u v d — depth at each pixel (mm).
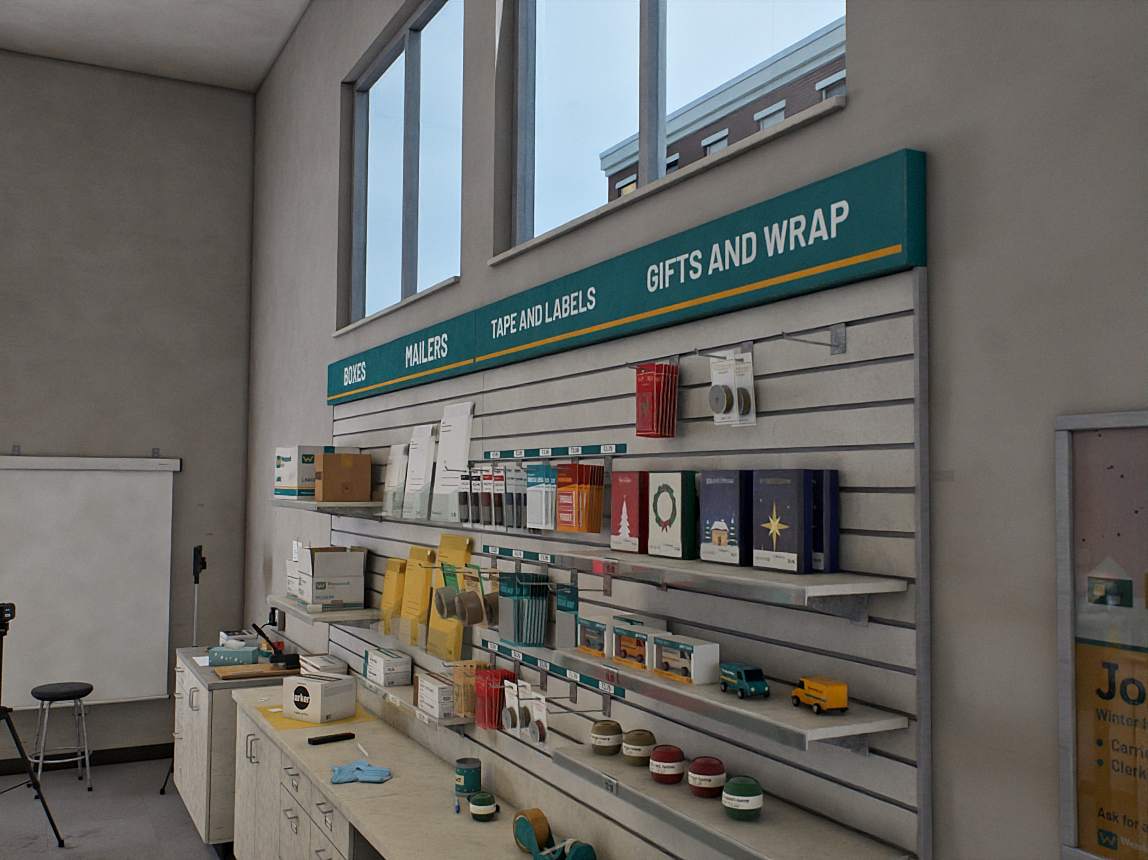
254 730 4561
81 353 6832
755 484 2016
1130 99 1477
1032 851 1582
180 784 5837
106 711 6816
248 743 4670
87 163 6894
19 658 6531
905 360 1816
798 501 1899
